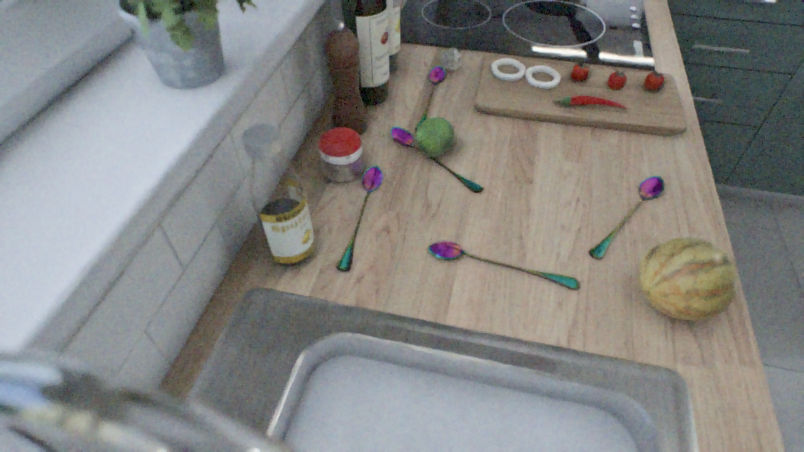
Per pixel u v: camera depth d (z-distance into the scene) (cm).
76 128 47.3
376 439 53.5
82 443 15.2
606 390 53.0
